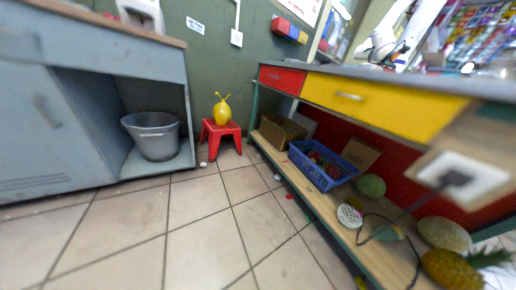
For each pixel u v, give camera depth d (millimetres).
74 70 451
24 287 356
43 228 463
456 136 288
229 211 680
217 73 966
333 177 858
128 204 595
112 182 608
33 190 480
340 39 2155
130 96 769
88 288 379
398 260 517
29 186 468
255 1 852
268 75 852
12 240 422
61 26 338
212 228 592
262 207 747
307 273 533
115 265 429
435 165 299
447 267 441
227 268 488
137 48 426
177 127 764
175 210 621
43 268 390
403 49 650
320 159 959
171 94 870
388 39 700
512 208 535
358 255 497
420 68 3318
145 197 640
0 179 424
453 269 431
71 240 454
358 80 418
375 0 2010
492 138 254
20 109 372
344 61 2481
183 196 691
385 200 834
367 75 389
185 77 536
